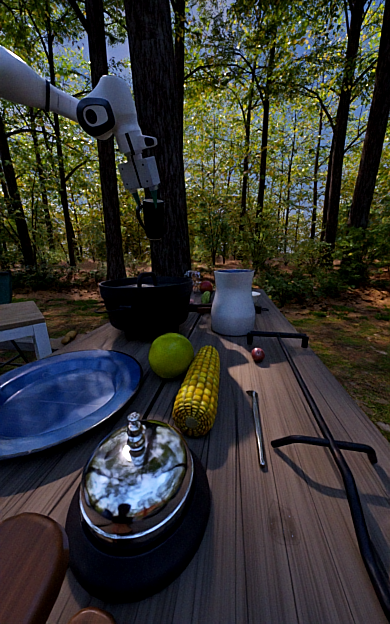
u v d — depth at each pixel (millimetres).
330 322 2996
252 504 171
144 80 2129
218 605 122
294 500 173
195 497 159
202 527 149
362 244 5556
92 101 607
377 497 174
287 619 117
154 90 2139
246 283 496
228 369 372
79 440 235
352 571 134
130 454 155
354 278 5787
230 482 188
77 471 201
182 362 317
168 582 127
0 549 69
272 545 147
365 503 170
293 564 137
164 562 129
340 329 2725
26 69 581
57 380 345
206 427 224
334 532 153
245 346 462
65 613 121
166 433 176
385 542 147
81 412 273
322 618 117
